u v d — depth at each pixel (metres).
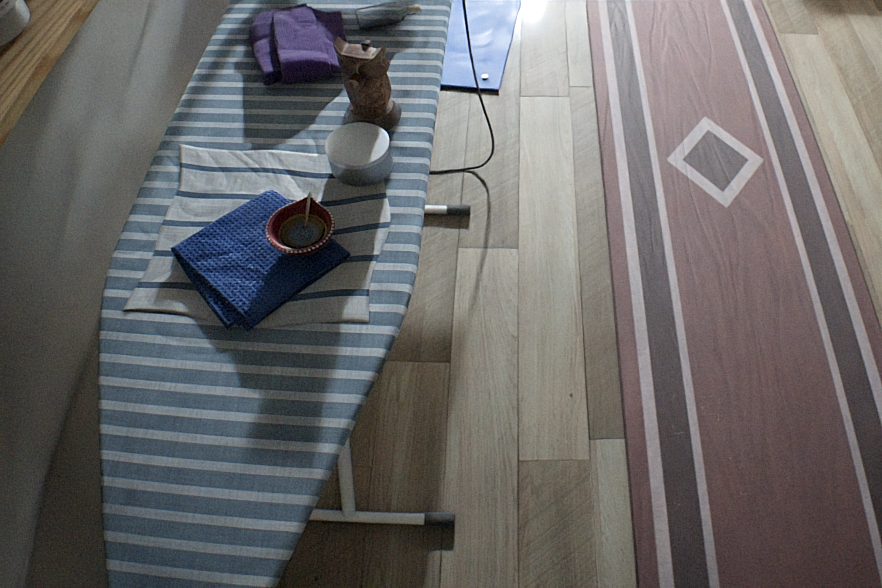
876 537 1.286
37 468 0.650
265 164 0.923
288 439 0.657
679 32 2.508
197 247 0.803
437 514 1.286
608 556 1.261
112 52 0.872
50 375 0.702
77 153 0.792
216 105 0.998
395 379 1.529
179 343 0.723
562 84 2.285
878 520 1.314
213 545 0.568
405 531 1.275
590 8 2.581
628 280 1.758
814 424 1.484
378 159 0.879
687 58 2.405
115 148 0.883
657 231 1.875
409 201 0.896
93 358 0.796
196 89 1.020
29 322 0.676
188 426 0.654
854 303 1.728
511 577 1.220
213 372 0.703
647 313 1.690
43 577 0.616
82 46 0.800
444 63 2.306
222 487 0.612
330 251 0.814
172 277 0.784
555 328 1.654
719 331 1.660
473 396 1.512
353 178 0.888
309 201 0.830
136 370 0.693
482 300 1.699
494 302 1.697
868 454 1.429
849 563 1.246
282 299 0.764
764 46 2.478
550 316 1.677
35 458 0.650
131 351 0.709
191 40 1.117
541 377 1.557
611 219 1.897
